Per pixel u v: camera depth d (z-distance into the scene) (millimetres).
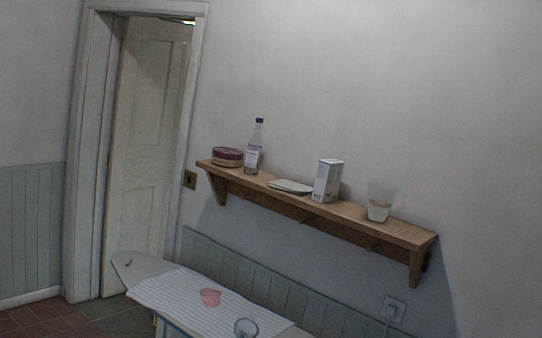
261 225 2088
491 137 1466
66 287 3212
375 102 1712
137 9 2466
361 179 1775
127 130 3146
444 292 1605
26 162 2849
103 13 2791
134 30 2954
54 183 3052
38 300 3151
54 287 3246
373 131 1728
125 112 3091
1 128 2650
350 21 1740
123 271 2066
